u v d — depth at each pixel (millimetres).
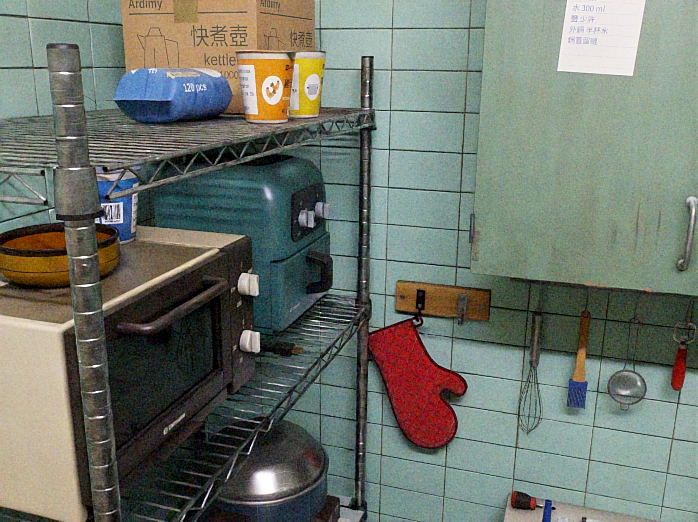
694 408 1395
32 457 720
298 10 1268
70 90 559
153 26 1210
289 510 1340
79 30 1257
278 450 1380
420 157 1438
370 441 1649
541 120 1061
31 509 741
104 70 1333
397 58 1401
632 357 1408
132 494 1561
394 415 1561
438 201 1450
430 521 1654
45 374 685
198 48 1187
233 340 999
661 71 993
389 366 1520
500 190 1107
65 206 577
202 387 924
